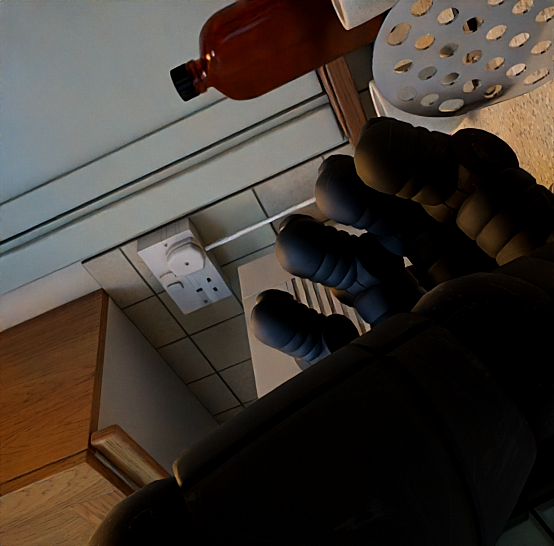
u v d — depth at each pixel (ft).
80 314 3.179
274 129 2.797
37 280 3.189
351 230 2.799
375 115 2.826
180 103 2.727
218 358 3.712
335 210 0.444
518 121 1.180
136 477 2.715
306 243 0.465
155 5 2.461
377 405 0.218
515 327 0.235
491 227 0.387
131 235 3.028
